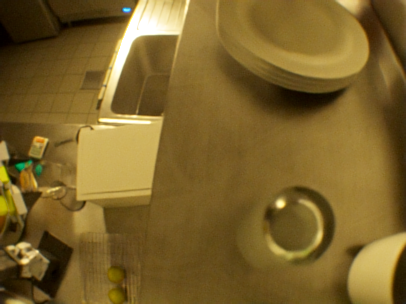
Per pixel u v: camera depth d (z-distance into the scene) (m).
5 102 2.056
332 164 0.219
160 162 0.221
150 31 1.083
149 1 1.184
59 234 0.769
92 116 1.959
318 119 0.235
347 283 0.179
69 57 2.211
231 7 0.242
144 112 1.252
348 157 0.221
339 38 0.238
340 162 0.219
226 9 0.240
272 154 0.223
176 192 0.212
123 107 1.080
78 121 1.946
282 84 0.230
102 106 0.940
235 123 0.234
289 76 0.214
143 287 0.184
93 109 1.982
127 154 0.681
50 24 2.120
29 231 0.768
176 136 0.230
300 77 0.215
